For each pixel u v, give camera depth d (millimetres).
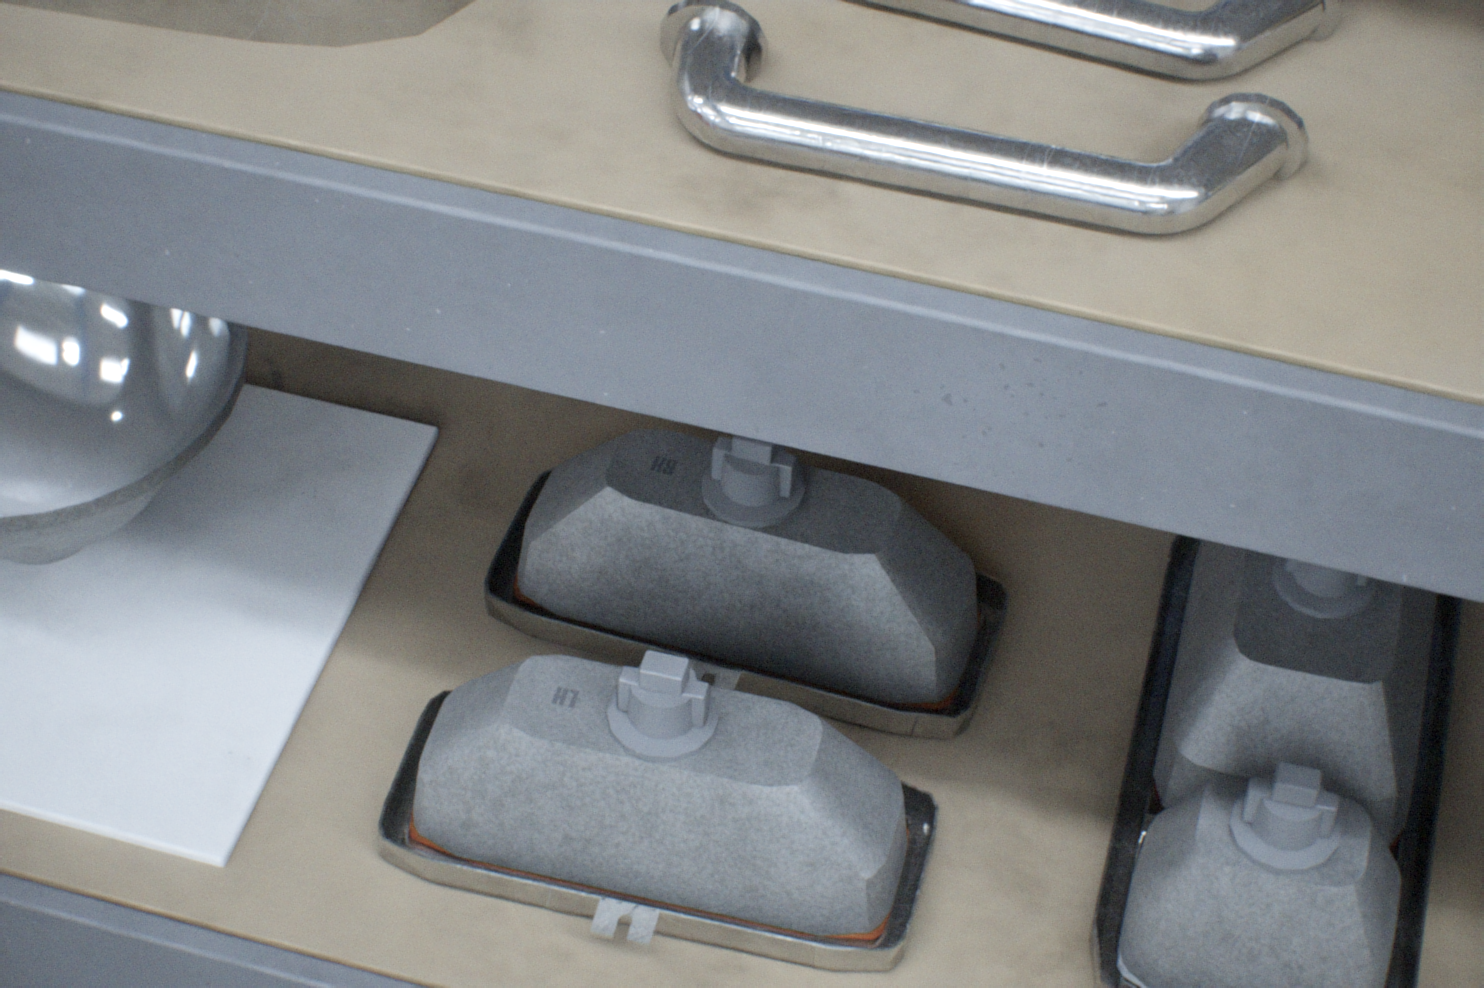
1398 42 917
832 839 1116
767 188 858
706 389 869
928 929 1156
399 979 1135
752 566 1202
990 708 1232
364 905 1154
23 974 1182
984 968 1145
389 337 889
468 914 1153
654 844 1128
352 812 1184
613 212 851
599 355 871
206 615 1243
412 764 1195
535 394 1346
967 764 1212
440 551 1280
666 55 891
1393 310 834
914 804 1187
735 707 1133
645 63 895
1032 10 895
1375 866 1102
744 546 1199
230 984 1145
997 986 1139
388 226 859
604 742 1119
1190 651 1197
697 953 1145
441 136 869
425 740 1205
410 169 860
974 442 855
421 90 883
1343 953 1096
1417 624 1198
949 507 1308
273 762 1194
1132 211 839
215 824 1170
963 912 1162
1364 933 1095
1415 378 816
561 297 860
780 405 865
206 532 1274
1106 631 1263
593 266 849
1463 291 841
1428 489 821
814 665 1218
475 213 849
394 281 873
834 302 834
